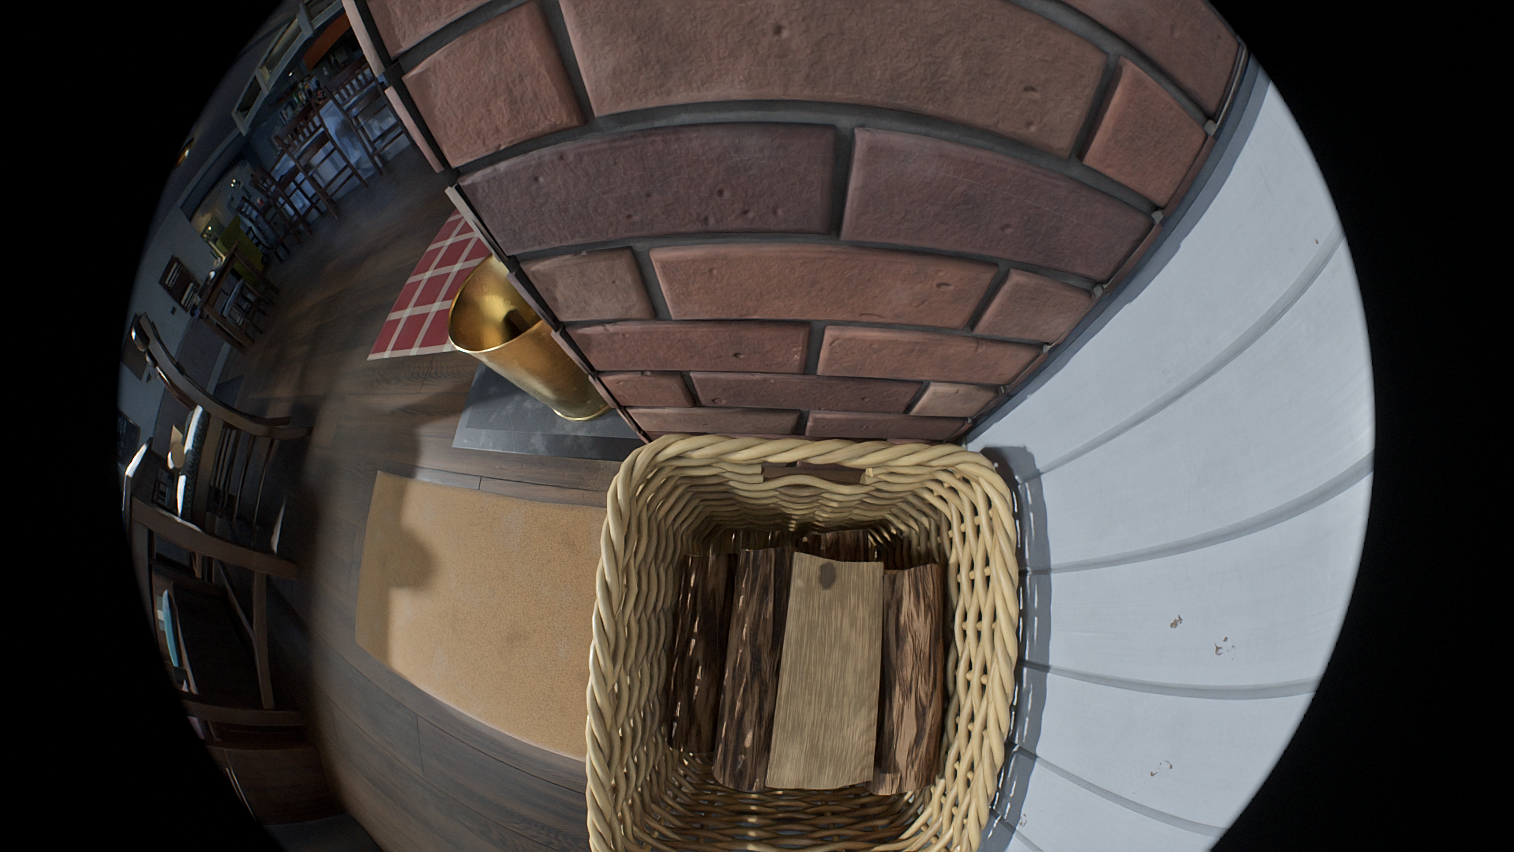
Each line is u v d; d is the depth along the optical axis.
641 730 0.282
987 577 0.370
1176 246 0.114
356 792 0.278
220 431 0.324
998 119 0.100
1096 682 0.160
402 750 0.387
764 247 0.197
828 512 0.463
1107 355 0.204
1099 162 0.096
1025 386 0.327
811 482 0.381
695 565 0.401
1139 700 0.110
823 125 0.127
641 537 0.332
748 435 0.476
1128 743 0.099
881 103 0.109
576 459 0.632
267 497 0.645
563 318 0.261
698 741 0.303
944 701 0.290
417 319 0.826
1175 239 0.113
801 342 0.277
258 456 0.728
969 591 0.302
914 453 0.299
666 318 0.269
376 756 0.361
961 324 0.235
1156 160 0.076
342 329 0.900
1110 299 0.195
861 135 0.126
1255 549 0.058
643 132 0.131
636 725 0.283
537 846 0.334
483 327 0.489
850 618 0.321
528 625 0.517
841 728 0.264
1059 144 0.099
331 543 0.579
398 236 1.093
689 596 0.387
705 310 0.249
